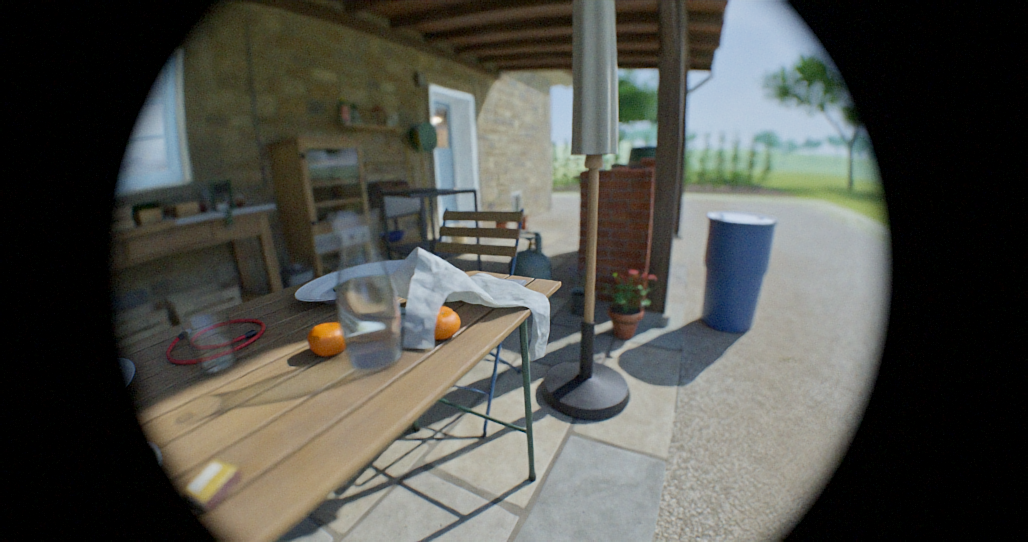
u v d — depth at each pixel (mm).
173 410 411
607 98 1143
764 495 942
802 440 1130
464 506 1023
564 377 1566
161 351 567
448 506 1024
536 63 5155
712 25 2605
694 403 1429
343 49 3064
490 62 4901
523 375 954
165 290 2059
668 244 2039
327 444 367
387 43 3511
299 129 2822
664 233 2034
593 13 1079
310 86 2836
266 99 2524
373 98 3461
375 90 3473
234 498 286
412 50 3838
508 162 6176
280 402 439
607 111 1154
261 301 826
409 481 1120
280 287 2257
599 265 2521
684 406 1416
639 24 2875
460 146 5251
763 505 907
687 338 1984
